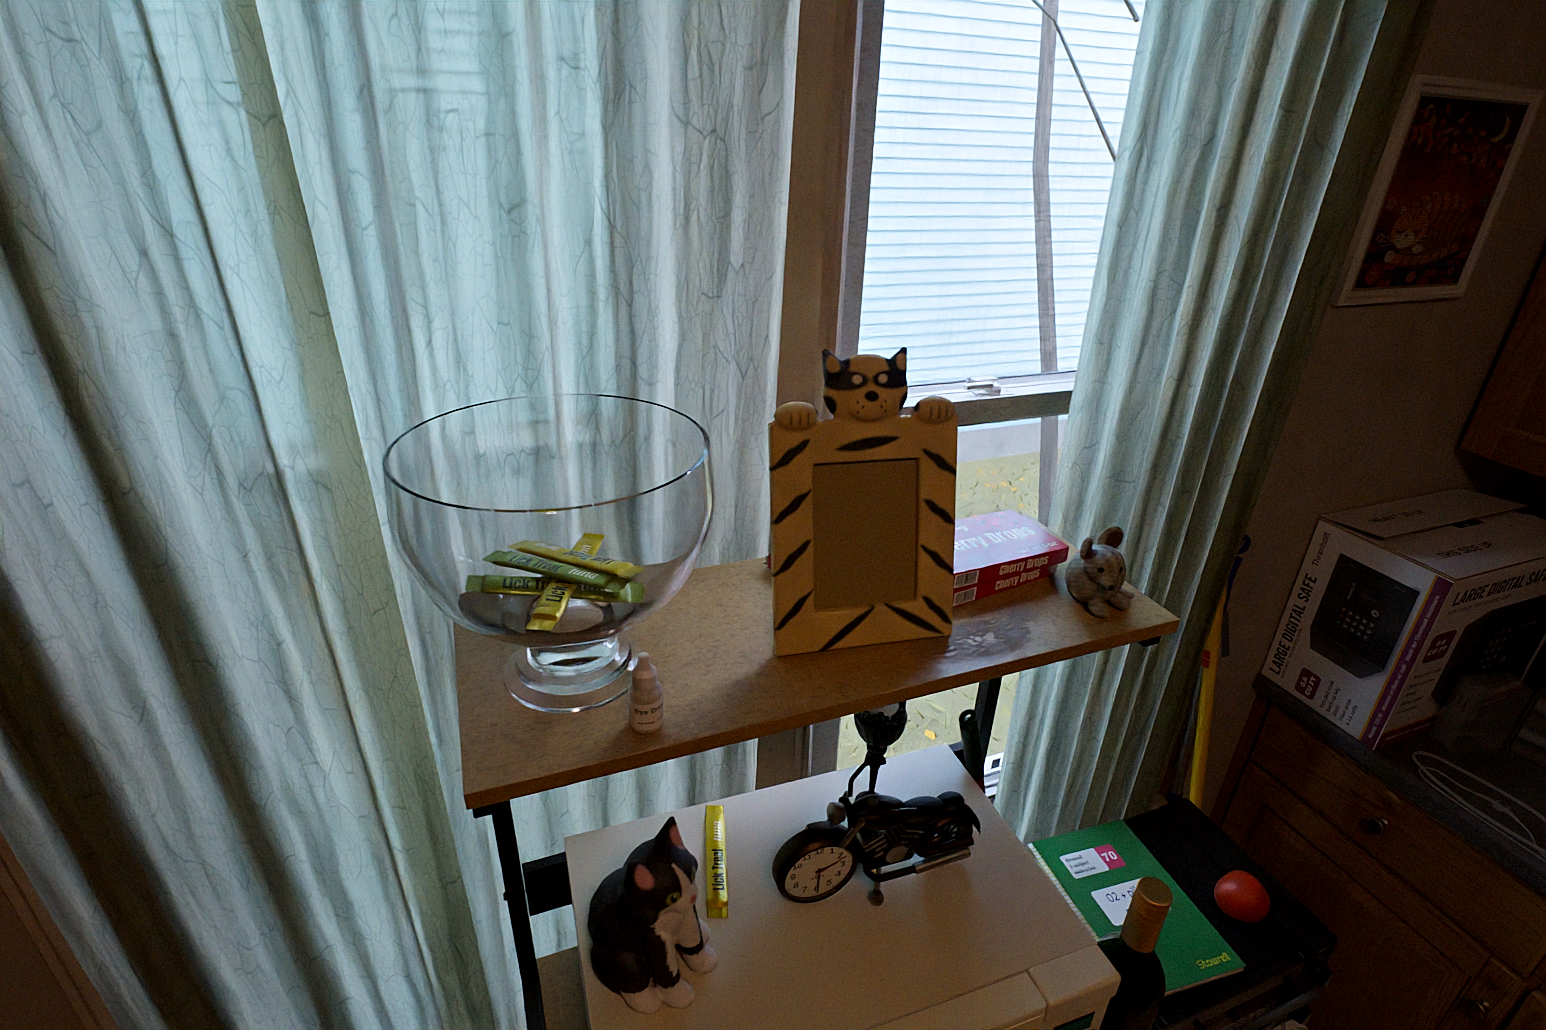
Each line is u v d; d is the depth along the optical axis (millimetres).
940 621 711
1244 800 1694
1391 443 1430
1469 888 1305
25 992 890
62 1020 922
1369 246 1168
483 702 620
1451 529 1447
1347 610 1411
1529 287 1384
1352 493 1451
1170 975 974
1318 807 1537
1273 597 1501
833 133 798
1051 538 820
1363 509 1463
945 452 676
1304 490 1391
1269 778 1634
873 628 696
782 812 854
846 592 691
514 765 562
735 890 766
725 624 727
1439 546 1342
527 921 912
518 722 602
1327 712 1472
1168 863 1135
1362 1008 1510
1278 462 1329
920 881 782
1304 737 1544
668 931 645
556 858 902
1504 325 1405
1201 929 1031
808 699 638
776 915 744
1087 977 699
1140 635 748
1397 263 1208
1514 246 1319
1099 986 694
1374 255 1181
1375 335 1282
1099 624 748
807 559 667
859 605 697
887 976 694
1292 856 1606
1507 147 1188
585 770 566
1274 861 1647
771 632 718
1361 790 1452
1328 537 1426
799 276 853
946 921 744
